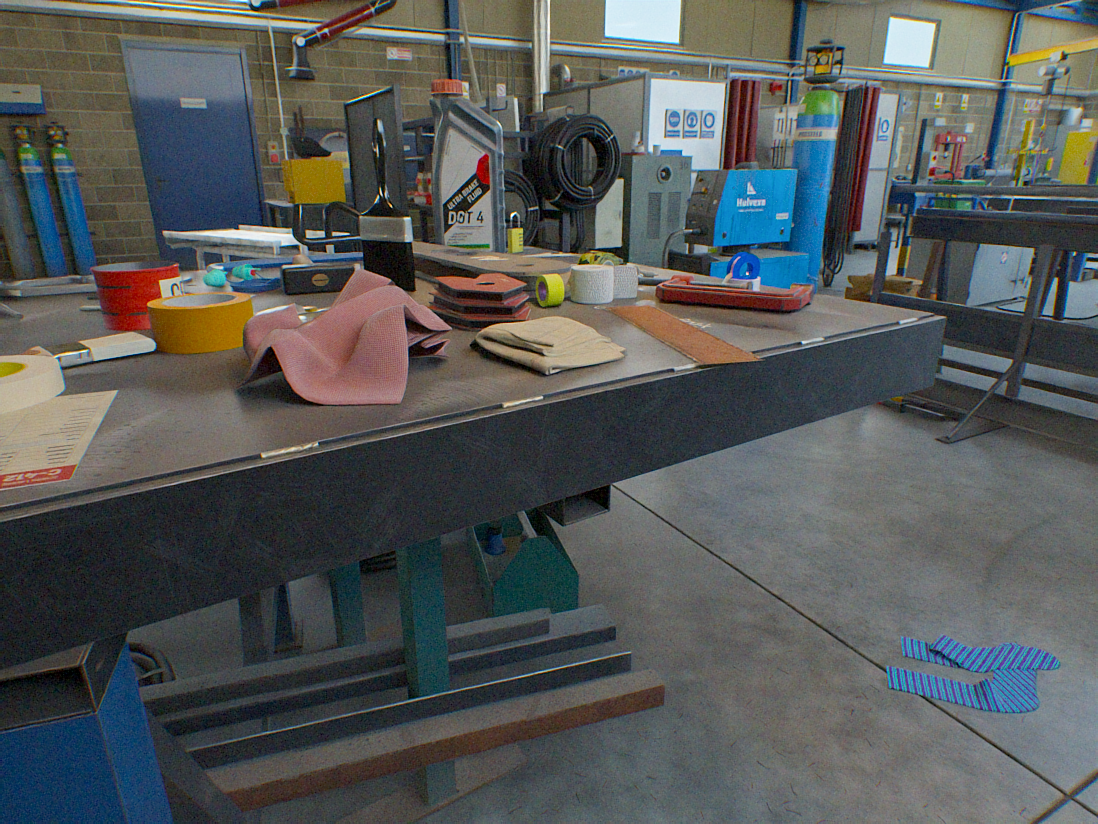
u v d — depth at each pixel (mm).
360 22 8362
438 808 1303
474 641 1328
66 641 446
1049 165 13017
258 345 643
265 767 1064
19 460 480
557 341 710
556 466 633
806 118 3856
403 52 9090
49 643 441
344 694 1260
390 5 8436
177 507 460
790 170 3777
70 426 543
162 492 452
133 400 607
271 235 2772
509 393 619
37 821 461
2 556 413
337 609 1669
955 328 3387
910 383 939
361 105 3823
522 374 676
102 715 458
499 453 593
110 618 457
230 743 1114
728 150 8086
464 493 585
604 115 8052
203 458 483
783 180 3774
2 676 425
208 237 2585
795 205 4020
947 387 3484
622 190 5343
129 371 695
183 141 8246
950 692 1589
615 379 659
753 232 3781
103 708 461
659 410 686
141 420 558
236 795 1028
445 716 1221
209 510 472
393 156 3470
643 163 5372
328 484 515
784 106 10855
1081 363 2934
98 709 454
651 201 5512
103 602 452
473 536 2066
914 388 949
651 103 7411
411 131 9691
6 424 548
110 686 477
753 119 8145
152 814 535
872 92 8706
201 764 1110
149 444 509
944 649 1708
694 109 7692
